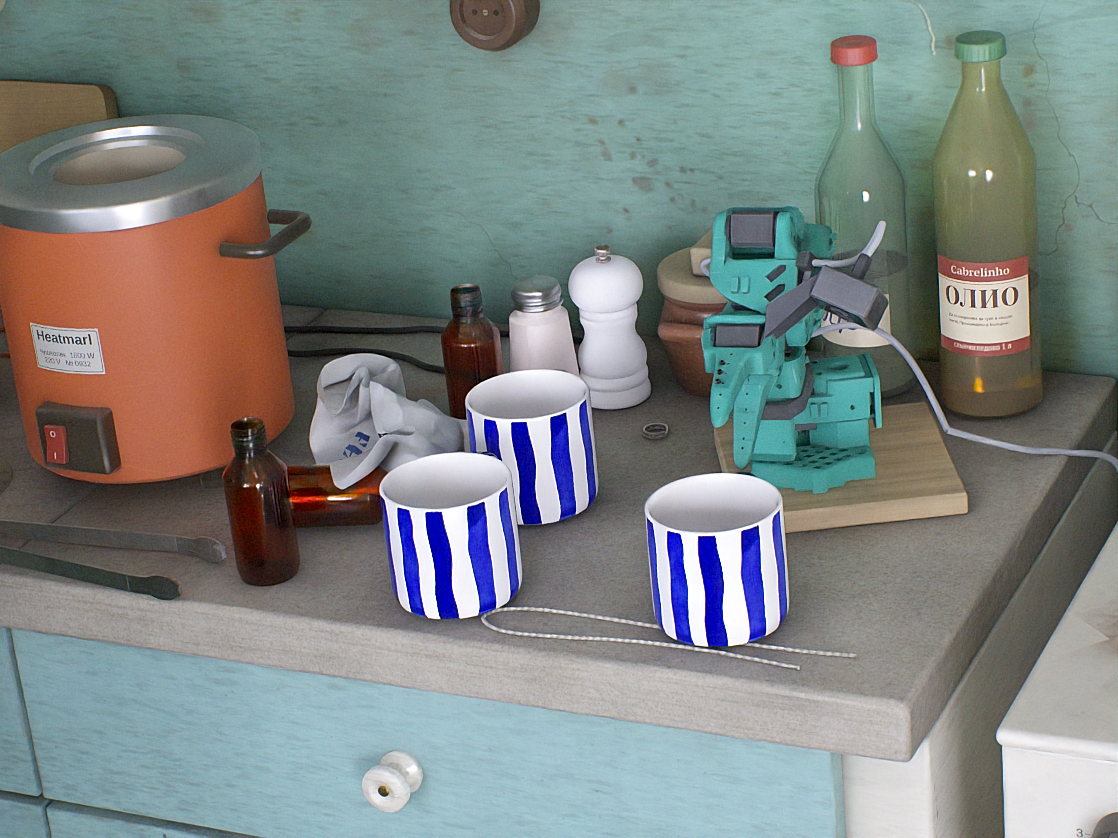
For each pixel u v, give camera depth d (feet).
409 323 7.819
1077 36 6.732
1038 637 6.560
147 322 6.670
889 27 6.929
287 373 7.063
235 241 6.741
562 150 7.474
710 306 7.004
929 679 5.783
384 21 7.543
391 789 6.275
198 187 6.610
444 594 6.123
